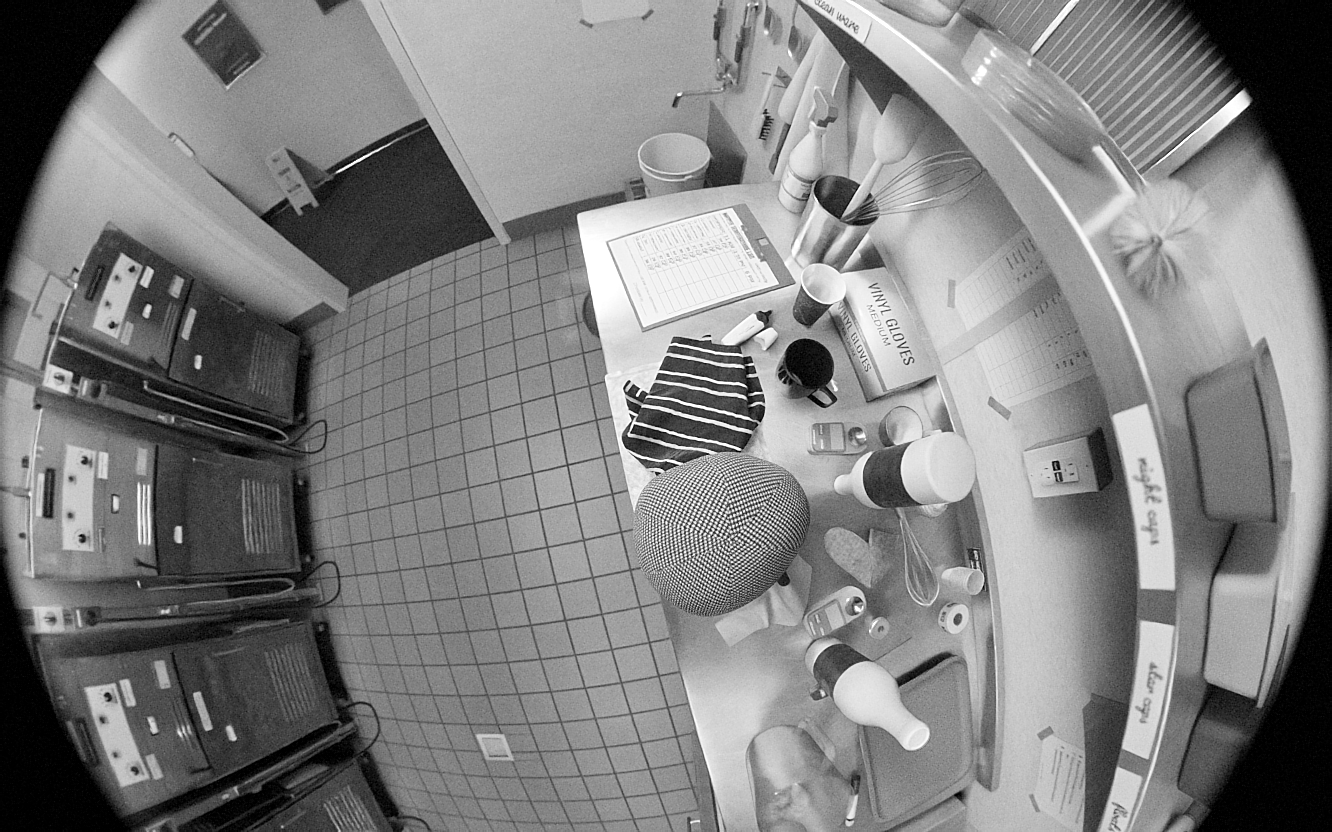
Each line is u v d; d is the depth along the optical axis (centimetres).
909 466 34.5
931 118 38.2
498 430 153.3
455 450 151.7
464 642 132.7
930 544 55.9
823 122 50.4
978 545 50.8
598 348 160.4
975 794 42.5
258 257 107.6
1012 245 34.7
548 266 171.2
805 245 62.8
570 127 120.8
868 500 44.5
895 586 54.6
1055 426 34.8
